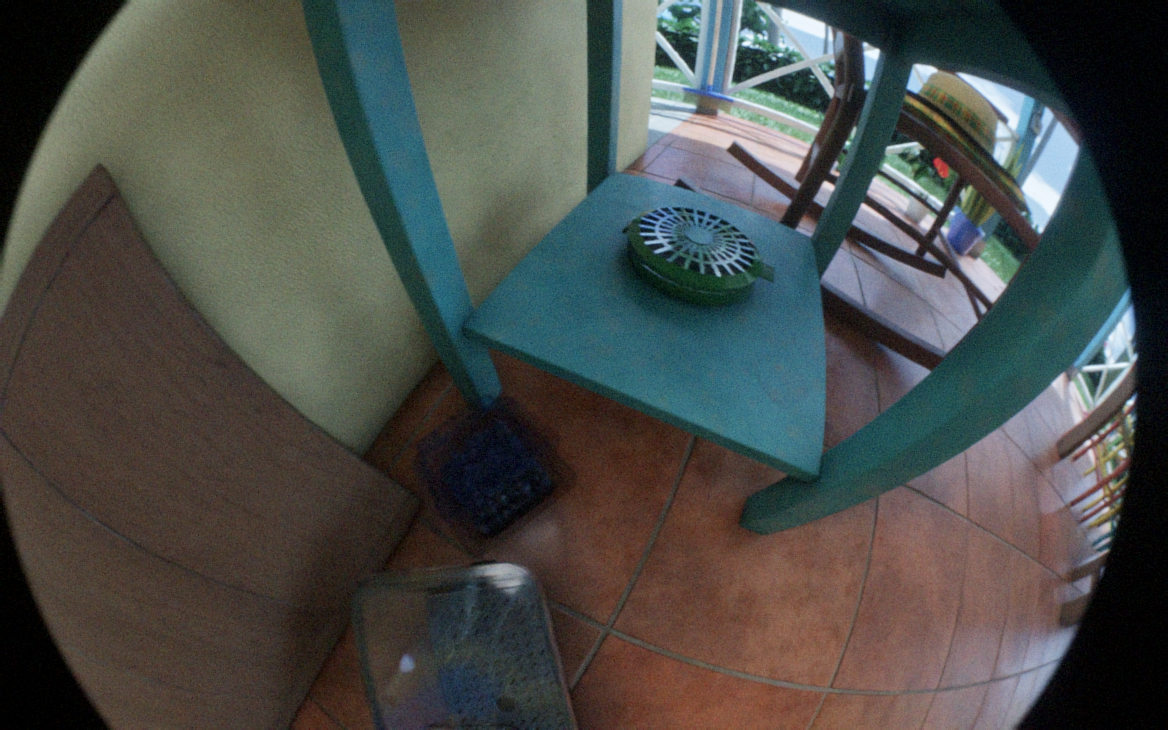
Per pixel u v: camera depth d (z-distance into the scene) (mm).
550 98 421
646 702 228
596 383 265
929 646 157
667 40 3269
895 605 224
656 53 3547
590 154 459
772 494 284
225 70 71
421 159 178
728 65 1117
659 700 228
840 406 407
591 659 264
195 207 113
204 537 129
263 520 180
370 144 142
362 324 327
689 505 352
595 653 268
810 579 281
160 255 100
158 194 78
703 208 419
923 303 551
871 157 233
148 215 77
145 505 84
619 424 413
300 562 213
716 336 286
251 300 194
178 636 78
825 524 316
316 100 157
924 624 185
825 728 152
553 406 431
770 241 378
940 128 169
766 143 1154
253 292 193
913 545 264
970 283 241
